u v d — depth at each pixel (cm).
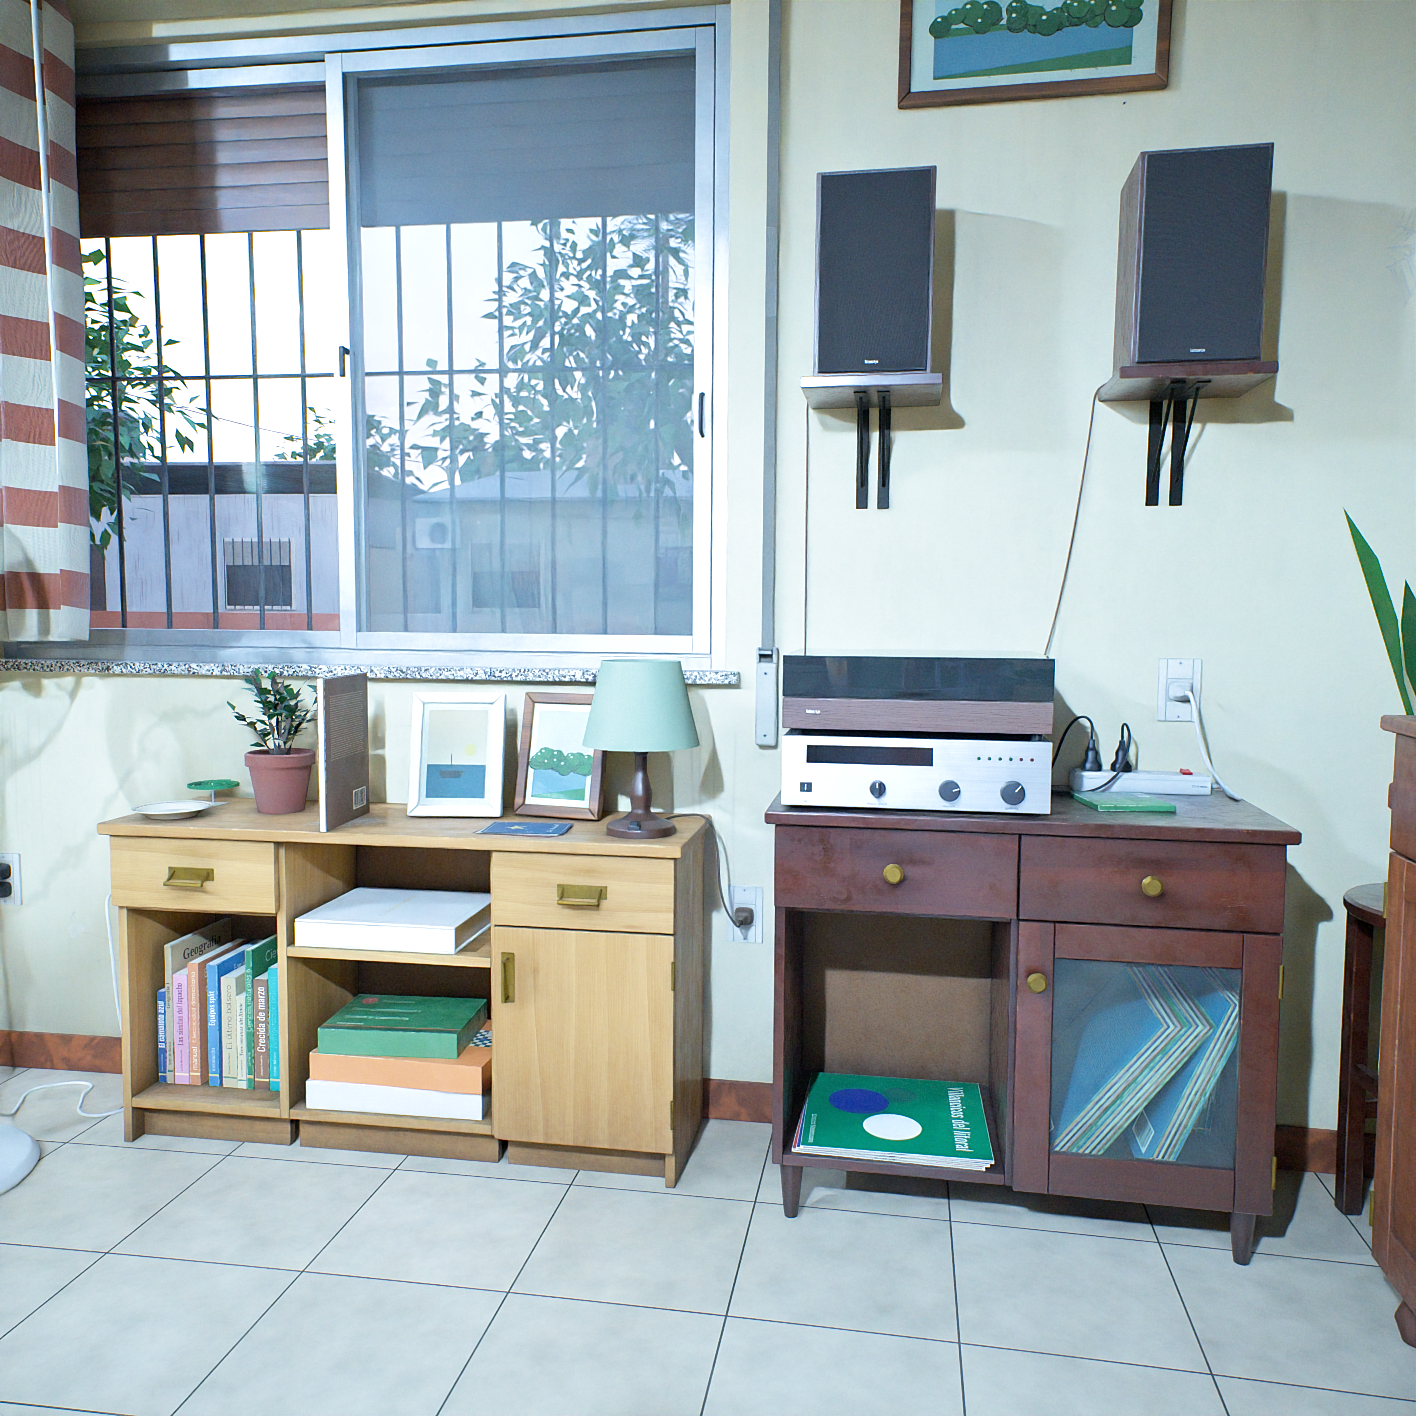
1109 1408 153.3
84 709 254.1
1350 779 211.9
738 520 226.7
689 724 205.8
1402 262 203.8
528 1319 170.5
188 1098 224.9
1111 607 216.4
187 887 217.6
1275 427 209.3
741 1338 166.4
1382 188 203.5
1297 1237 195.3
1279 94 205.0
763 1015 234.0
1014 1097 187.0
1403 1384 159.5
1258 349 189.5
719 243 226.0
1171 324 191.3
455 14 228.1
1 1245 190.9
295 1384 156.8
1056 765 220.4
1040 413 215.7
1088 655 217.8
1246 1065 180.3
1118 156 210.0
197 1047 230.3
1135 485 214.0
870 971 227.4
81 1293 177.6
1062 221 212.4
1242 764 214.8
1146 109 208.7
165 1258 186.6
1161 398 208.6
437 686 240.0
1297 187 205.6
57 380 223.9
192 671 245.2
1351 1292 180.1
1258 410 209.5
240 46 239.0
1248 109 205.9
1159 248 190.7
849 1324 169.9
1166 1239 193.8
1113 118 209.7
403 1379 157.7
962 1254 188.3
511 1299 175.4
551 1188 208.2
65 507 225.3
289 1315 171.7
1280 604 211.5
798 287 221.2
